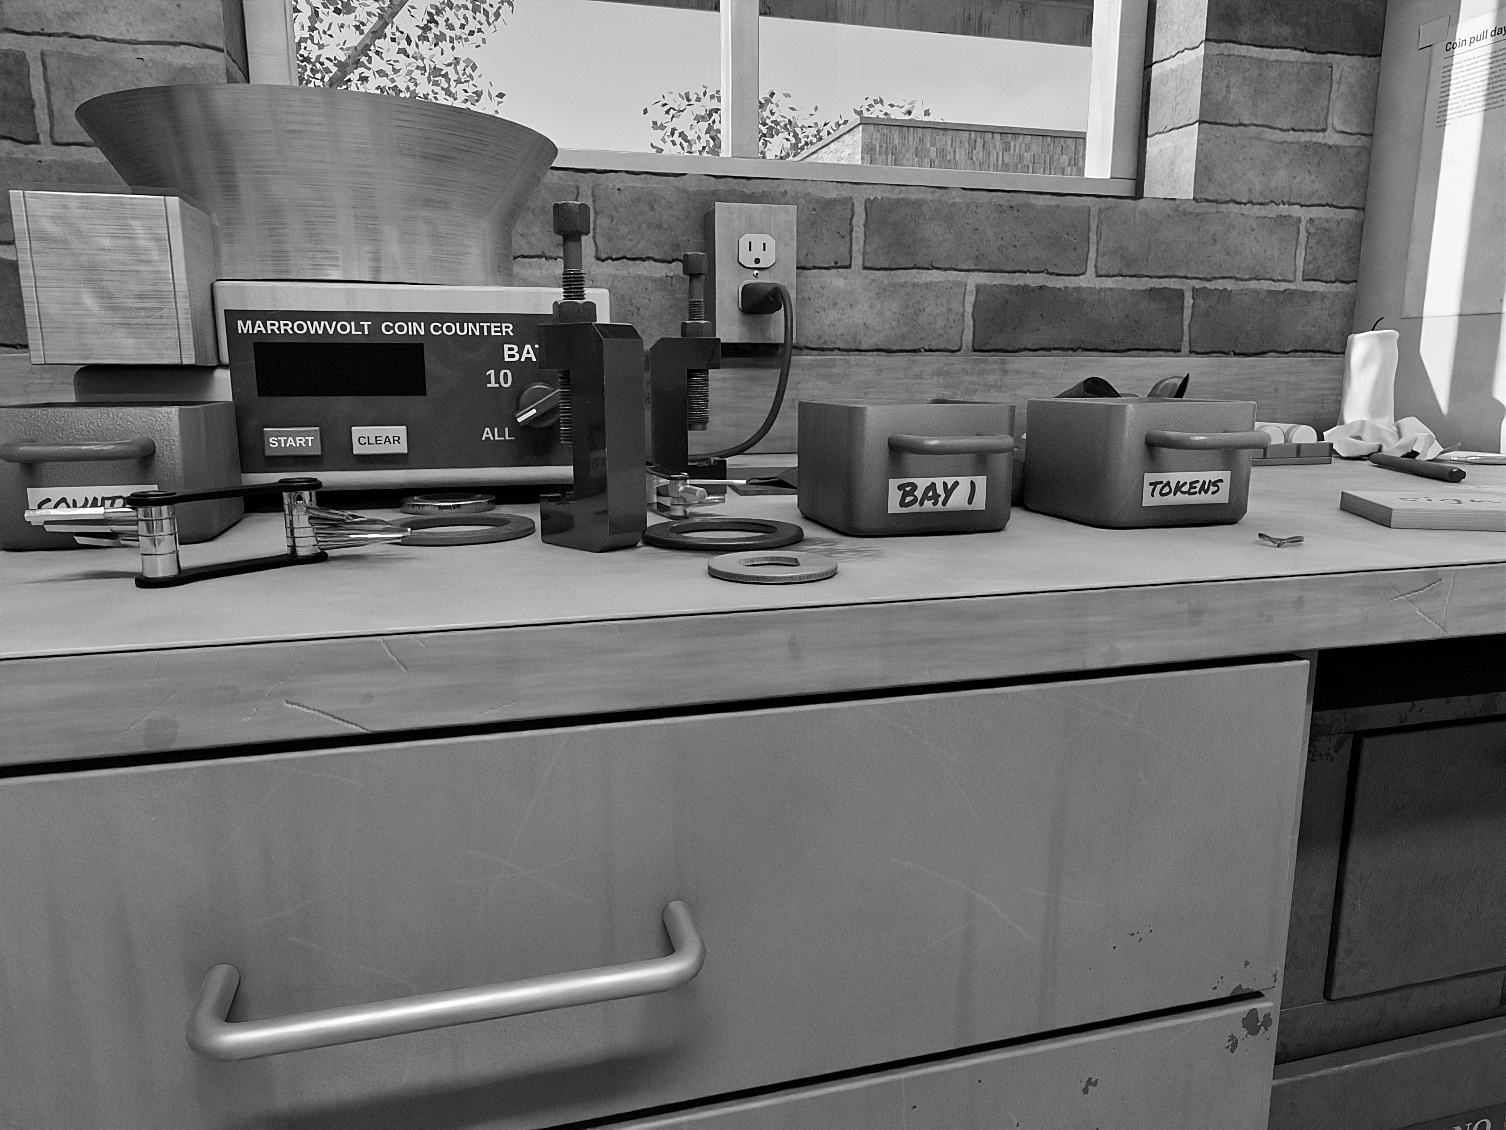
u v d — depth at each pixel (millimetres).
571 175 888
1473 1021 618
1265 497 633
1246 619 400
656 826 351
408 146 534
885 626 359
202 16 794
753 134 1021
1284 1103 565
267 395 541
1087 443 511
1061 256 1026
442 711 323
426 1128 349
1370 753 552
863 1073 399
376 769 322
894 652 362
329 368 547
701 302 630
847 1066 391
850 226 962
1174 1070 436
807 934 375
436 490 671
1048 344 1039
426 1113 348
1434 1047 591
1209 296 1079
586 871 348
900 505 478
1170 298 1067
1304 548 453
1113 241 1038
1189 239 1061
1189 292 1072
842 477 479
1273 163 1071
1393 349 978
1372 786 556
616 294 916
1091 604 380
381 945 333
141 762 307
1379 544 463
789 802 364
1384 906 575
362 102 510
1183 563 418
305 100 501
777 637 349
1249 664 409
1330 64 1068
